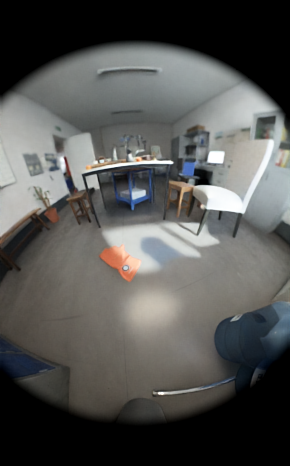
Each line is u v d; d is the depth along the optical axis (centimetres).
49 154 150.5
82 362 26.7
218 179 141.8
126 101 150.5
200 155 229.5
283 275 37.0
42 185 146.7
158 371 24.0
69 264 83.1
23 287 59.0
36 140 104.0
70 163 258.8
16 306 43.4
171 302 53.6
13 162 73.4
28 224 117.4
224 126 112.2
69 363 24.7
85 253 93.6
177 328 40.7
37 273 73.3
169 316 47.0
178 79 65.7
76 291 62.5
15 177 82.9
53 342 32.1
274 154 41.3
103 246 99.8
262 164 35.6
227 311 39.8
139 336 39.9
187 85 76.2
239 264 62.9
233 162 67.0
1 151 48.2
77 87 70.1
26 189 109.2
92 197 253.6
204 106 124.4
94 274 74.6
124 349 34.5
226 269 63.0
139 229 117.4
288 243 57.5
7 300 44.5
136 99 144.1
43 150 130.0
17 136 63.2
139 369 25.7
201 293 54.1
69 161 255.2
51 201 178.1
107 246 99.4
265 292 36.8
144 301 56.4
